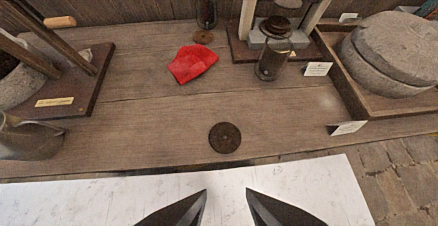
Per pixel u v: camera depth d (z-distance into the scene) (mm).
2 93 310
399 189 995
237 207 268
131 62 449
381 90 388
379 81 375
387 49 335
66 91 369
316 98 406
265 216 75
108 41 495
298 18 598
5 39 275
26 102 349
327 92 418
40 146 276
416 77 319
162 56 463
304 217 61
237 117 371
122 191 272
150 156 319
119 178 283
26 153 259
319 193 281
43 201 256
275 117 374
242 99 396
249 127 359
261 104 391
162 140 337
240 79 428
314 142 345
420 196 975
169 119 362
